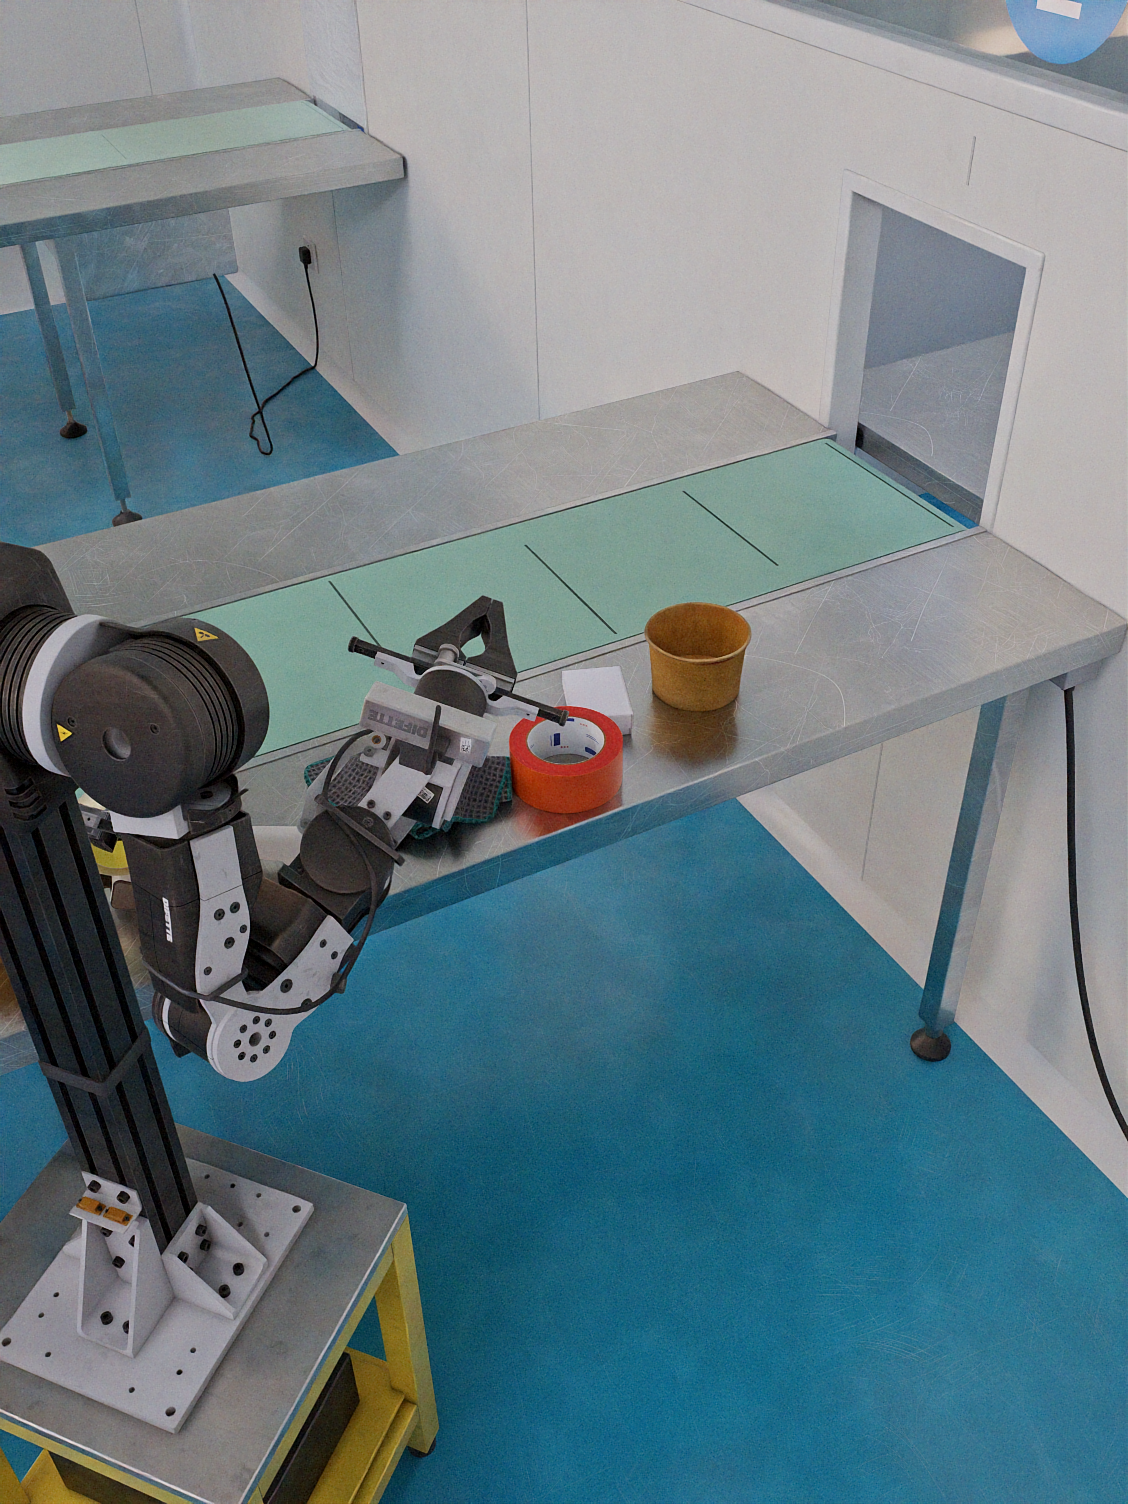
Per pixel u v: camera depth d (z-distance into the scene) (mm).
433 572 1781
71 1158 1464
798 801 2497
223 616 1711
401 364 3610
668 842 2525
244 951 928
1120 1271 1861
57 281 4582
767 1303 1834
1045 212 1598
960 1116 2056
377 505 1918
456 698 1072
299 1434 1460
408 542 1840
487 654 1129
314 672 1616
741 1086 2105
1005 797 1981
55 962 1054
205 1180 1429
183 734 829
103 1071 1135
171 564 1807
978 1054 2144
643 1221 1931
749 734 1513
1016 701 1737
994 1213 1931
